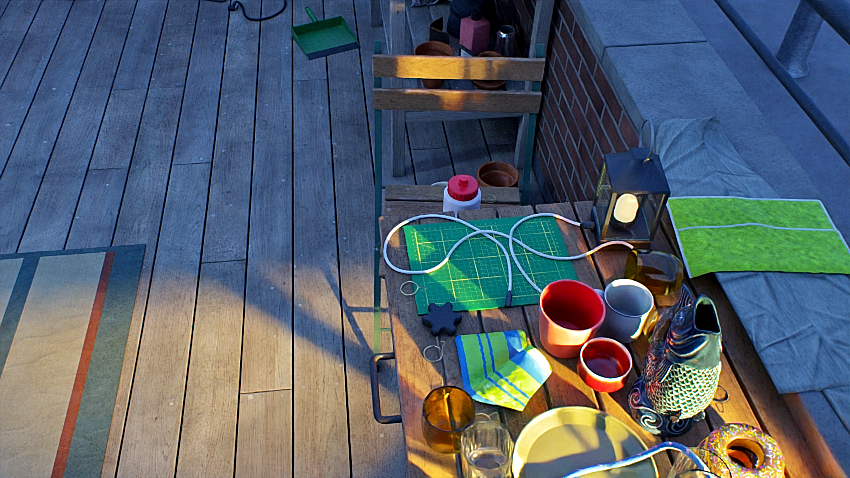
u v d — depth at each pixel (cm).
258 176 265.1
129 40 327.3
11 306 221.4
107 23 337.1
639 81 173.1
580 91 212.1
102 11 346.5
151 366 207.8
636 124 167.6
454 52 269.5
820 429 109.8
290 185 262.0
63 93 298.6
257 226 247.4
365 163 271.2
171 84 304.2
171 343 213.4
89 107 292.3
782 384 114.9
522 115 253.5
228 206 253.9
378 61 176.3
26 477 184.0
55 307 221.4
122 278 229.8
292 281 232.7
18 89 299.9
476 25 258.3
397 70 178.0
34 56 317.0
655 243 141.7
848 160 126.7
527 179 194.3
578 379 119.9
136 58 317.3
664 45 184.4
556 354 122.1
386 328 205.3
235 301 224.7
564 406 113.8
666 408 106.8
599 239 138.5
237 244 241.4
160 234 244.0
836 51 330.2
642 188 129.0
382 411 198.8
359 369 208.1
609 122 191.2
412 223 144.7
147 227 246.2
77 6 347.2
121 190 258.7
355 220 250.1
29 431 192.8
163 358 209.7
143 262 235.2
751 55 327.1
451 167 270.3
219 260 236.3
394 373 207.4
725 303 131.5
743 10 355.0
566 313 126.2
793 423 114.9
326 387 203.9
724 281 129.6
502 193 191.9
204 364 208.6
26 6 346.2
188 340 214.2
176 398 200.7
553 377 120.1
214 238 243.1
